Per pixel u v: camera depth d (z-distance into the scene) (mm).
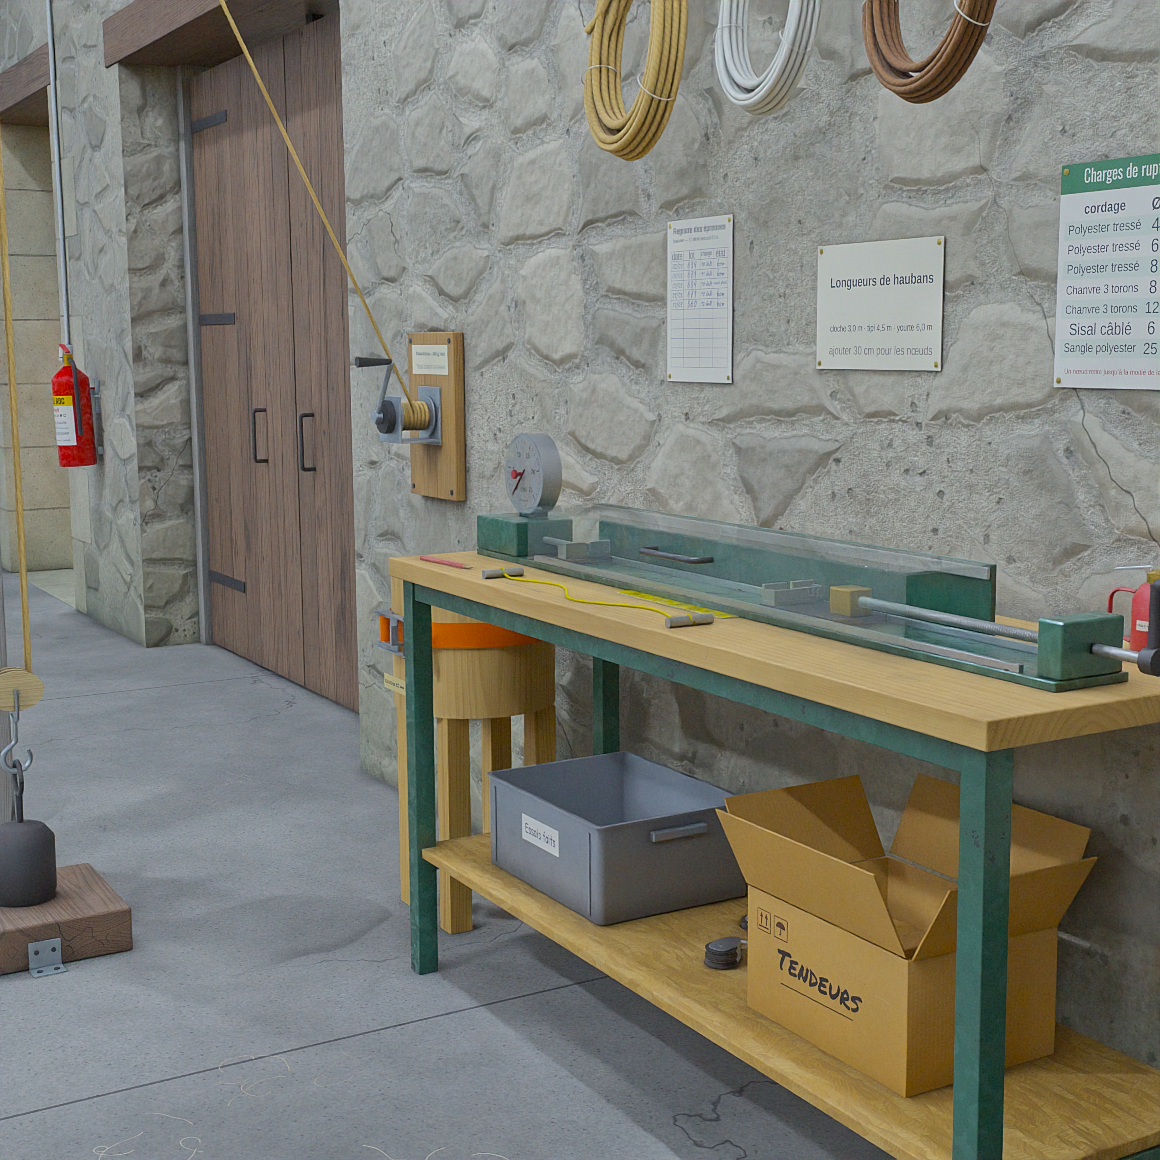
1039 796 2402
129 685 5843
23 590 3261
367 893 3626
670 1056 2795
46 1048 2850
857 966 2156
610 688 3297
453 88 3848
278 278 5647
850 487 2716
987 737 1745
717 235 2976
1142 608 2043
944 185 2474
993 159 2384
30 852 3280
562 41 3404
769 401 2888
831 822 2466
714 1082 2697
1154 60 2129
